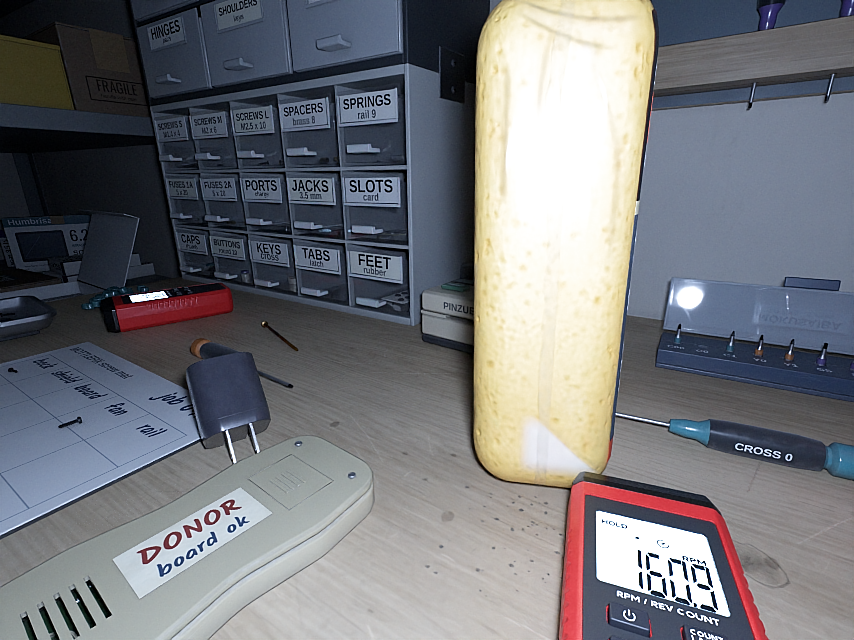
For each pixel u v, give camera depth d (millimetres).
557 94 159
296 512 190
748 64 346
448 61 443
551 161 166
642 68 156
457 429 280
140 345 429
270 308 541
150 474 244
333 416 298
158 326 482
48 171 1257
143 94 786
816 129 381
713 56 356
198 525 184
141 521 187
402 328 464
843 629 159
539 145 165
